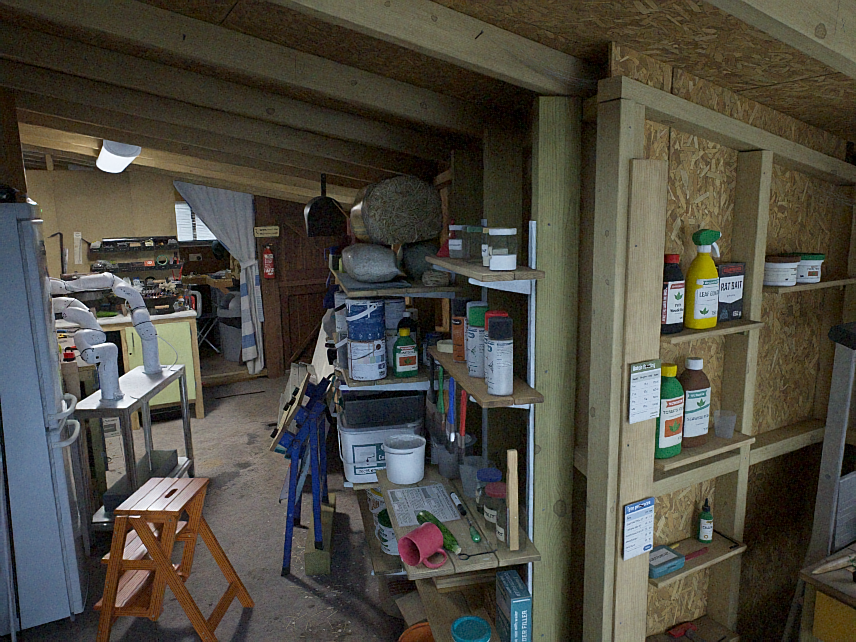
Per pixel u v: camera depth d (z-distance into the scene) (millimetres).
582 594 1881
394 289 2264
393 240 2432
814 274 1806
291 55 1841
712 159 1684
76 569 2745
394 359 2506
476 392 1633
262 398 6079
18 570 2632
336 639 2639
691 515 1874
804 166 1796
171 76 2241
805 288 1780
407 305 3181
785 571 2185
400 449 2232
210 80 2306
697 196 1677
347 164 3883
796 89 1604
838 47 1114
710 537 1837
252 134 2994
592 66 1622
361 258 2312
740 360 1788
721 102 1668
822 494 1663
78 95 2628
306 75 1871
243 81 2313
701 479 1748
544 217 1609
